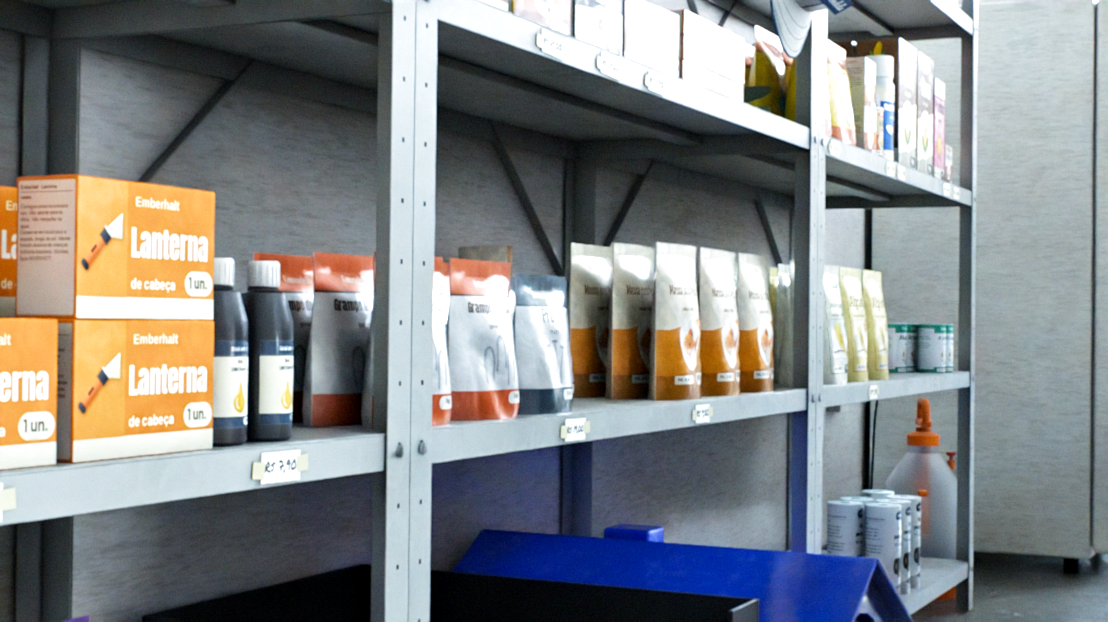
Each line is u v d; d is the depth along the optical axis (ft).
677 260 6.550
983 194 13.186
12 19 4.817
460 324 4.923
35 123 4.925
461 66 5.858
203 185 5.687
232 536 5.849
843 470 13.095
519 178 7.768
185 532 5.610
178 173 5.564
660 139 7.902
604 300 6.690
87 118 5.158
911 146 9.802
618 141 8.301
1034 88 13.024
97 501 3.317
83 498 3.280
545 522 8.164
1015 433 13.046
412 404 4.423
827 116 8.205
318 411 4.590
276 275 4.006
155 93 5.454
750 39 10.963
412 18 4.411
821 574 6.574
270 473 3.846
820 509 7.929
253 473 3.785
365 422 4.537
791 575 6.609
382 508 4.440
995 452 13.112
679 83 6.231
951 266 13.289
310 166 6.279
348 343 4.664
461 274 4.969
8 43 4.850
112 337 3.415
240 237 5.881
